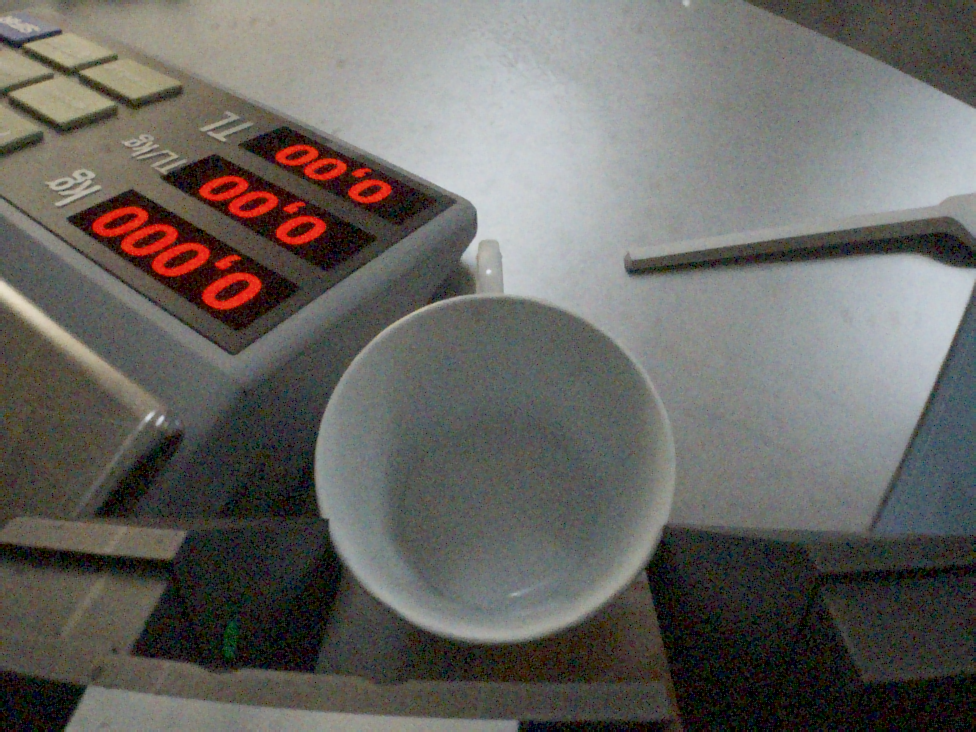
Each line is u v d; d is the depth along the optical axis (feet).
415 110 1.041
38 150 0.717
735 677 0.318
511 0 1.146
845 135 1.006
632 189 0.967
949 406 0.800
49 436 0.449
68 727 0.172
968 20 5.095
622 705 0.187
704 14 1.124
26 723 0.199
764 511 0.772
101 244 0.621
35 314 0.496
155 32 1.151
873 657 0.209
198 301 0.593
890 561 0.241
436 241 0.775
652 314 0.883
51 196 0.659
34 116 0.772
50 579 0.239
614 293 0.897
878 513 0.765
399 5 1.149
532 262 0.920
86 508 0.429
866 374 0.839
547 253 0.926
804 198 0.956
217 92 0.919
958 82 4.768
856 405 0.822
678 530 0.441
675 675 0.428
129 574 0.244
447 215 0.806
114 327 0.565
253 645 0.328
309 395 0.664
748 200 0.956
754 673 0.294
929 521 0.742
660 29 1.108
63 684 0.187
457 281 0.911
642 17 1.122
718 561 0.357
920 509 0.748
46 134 0.746
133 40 1.146
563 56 1.083
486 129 1.020
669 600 0.455
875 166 0.980
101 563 0.247
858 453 0.797
